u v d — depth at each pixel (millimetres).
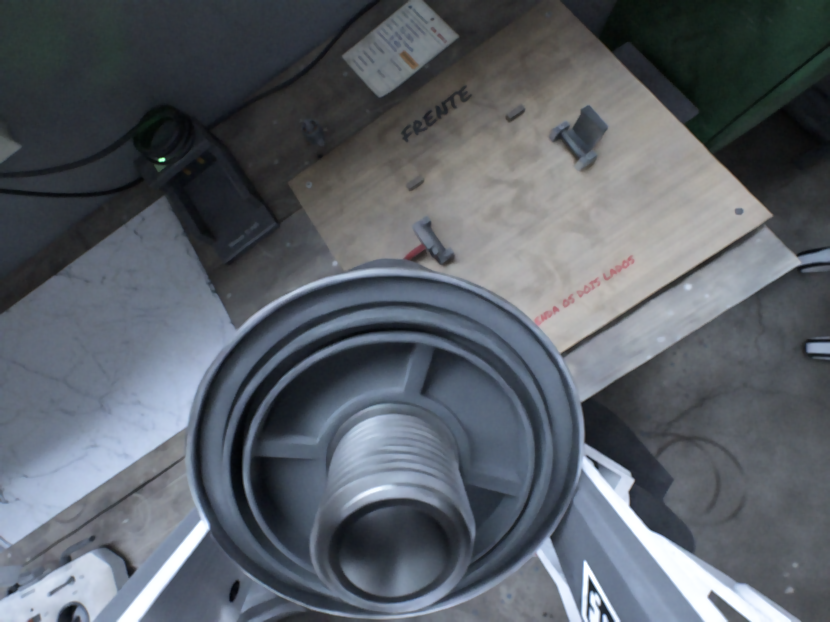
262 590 187
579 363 359
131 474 422
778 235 1057
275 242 435
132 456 422
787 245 1049
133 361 441
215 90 449
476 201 382
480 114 396
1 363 474
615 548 52
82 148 419
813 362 997
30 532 433
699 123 767
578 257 356
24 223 457
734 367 1026
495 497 65
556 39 394
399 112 413
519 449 62
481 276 369
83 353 455
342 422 57
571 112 379
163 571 50
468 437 61
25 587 374
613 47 841
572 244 359
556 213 366
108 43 350
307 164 444
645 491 796
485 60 404
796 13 537
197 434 56
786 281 1036
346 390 57
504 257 368
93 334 456
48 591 368
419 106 410
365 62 450
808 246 1040
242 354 53
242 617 178
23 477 443
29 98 351
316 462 58
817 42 536
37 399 456
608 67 379
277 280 427
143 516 412
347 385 57
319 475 59
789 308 1025
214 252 447
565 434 61
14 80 334
